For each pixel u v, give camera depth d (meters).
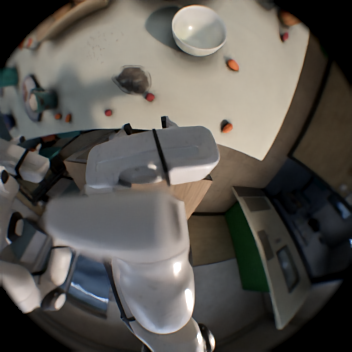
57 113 0.163
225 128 0.231
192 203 0.548
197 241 1.520
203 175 0.110
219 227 1.794
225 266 1.089
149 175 0.102
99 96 0.173
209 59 0.113
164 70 0.145
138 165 0.083
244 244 1.168
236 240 1.406
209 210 2.033
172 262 0.050
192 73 0.148
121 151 0.106
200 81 0.162
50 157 0.277
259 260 0.723
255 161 1.103
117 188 0.115
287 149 0.847
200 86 0.171
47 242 0.602
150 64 0.132
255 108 0.179
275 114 0.167
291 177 1.263
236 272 0.955
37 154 0.092
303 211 1.165
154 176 0.107
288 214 1.234
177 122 0.247
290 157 0.843
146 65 0.133
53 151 0.312
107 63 0.108
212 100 0.194
